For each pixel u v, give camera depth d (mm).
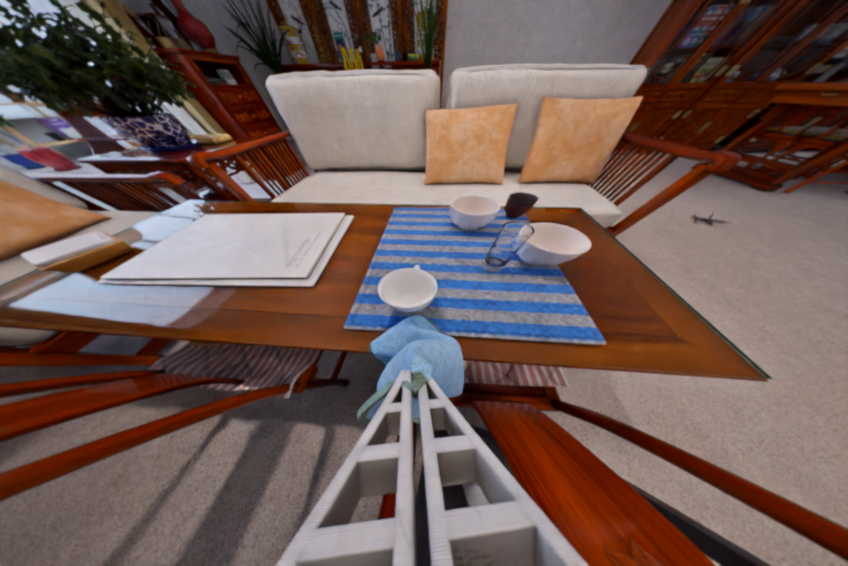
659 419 569
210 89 1433
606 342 265
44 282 368
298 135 982
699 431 549
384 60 2195
